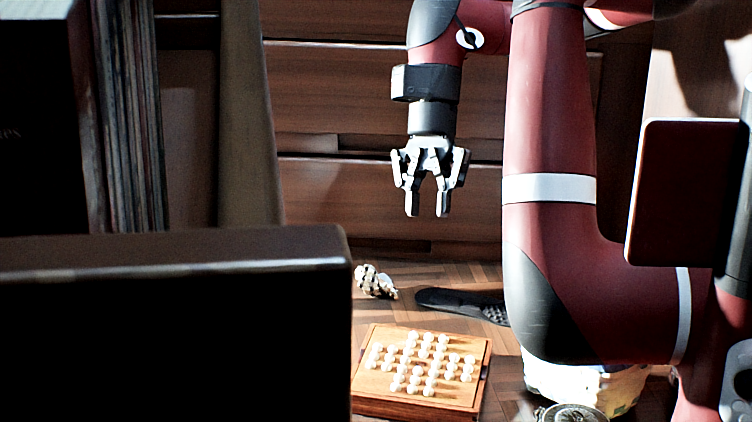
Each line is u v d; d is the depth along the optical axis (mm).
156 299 168
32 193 228
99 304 167
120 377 173
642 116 1781
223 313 171
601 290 1083
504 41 1568
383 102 1773
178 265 168
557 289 1086
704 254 1045
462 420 1436
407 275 1858
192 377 175
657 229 1033
